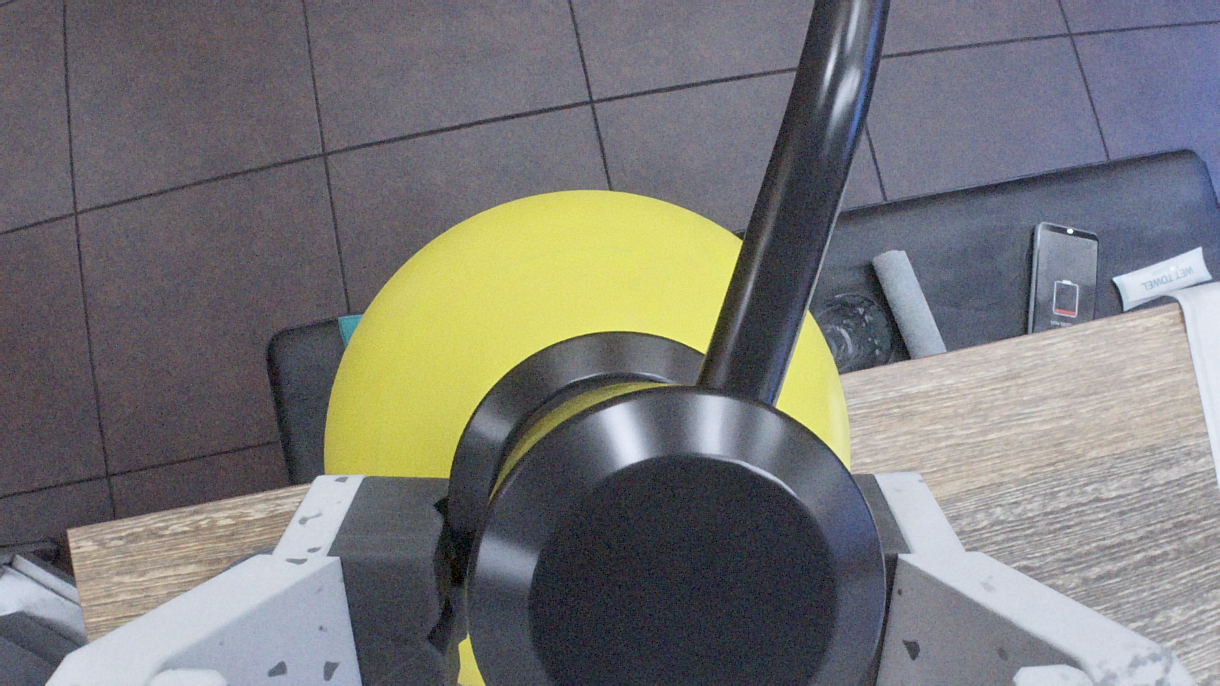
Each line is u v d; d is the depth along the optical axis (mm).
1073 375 625
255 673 72
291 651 76
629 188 1362
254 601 72
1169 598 613
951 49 1412
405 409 110
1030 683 61
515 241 117
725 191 1369
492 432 83
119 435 1288
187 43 1352
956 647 74
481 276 114
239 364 1308
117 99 1337
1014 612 70
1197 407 628
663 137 1372
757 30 1398
